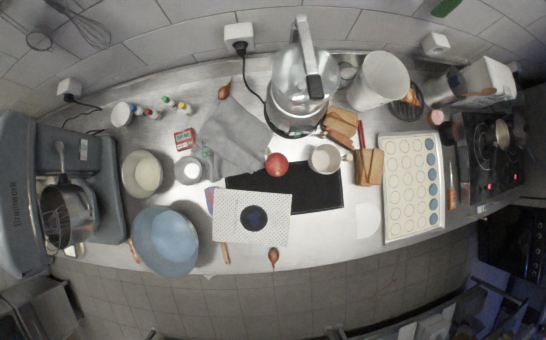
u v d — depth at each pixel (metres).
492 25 0.312
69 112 0.641
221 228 0.664
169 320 1.532
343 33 0.507
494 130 0.550
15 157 0.255
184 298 1.543
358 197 0.678
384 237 0.668
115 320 1.525
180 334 1.526
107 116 0.690
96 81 0.529
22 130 0.276
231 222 0.671
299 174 0.679
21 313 0.660
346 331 1.528
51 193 0.474
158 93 0.692
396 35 0.493
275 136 0.686
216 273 0.670
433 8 0.339
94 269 1.547
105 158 0.634
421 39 0.492
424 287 1.538
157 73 0.593
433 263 1.547
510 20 0.251
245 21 0.436
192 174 0.678
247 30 0.438
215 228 0.661
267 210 0.674
